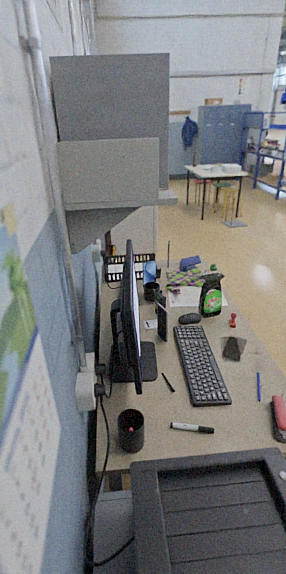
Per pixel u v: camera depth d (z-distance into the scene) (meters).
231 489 0.681
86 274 1.331
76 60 0.725
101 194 0.775
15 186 0.430
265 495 0.668
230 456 0.716
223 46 7.379
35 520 0.405
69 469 0.669
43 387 0.490
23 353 0.403
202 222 5.232
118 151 0.731
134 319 0.882
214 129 7.742
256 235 4.594
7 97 0.422
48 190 0.653
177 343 1.322
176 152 8.414
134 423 0.960
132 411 0.936
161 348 1.318
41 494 0.439
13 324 0.373
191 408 1.044
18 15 0.509
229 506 0.652
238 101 7.585
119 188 0.771
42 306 0.534
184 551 0.588
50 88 0.763
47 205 0.632
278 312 2.824
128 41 7.186
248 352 1.277
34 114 0.574
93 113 0.779
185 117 7.997
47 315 0.566
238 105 7.532
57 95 0.755
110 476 0.936
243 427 0.974
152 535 0.589
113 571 0.708
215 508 0.650
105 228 0.891
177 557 0.580
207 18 7.105
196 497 0.670
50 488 0.490
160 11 6.977
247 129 7.806
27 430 0.398
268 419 0.996
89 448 1.027
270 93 7.928
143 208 3.776
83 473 0.861
